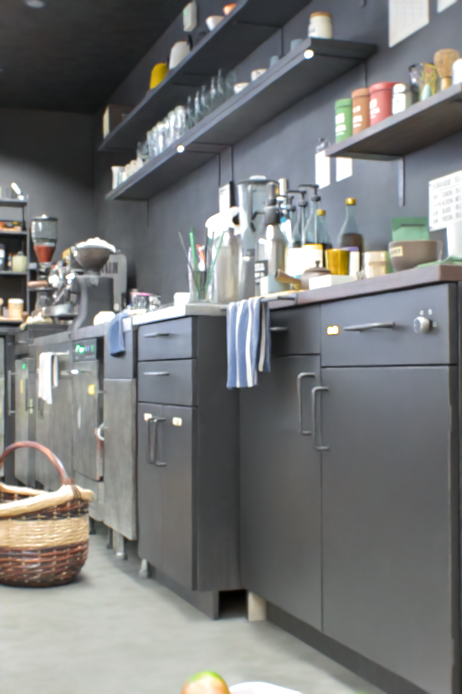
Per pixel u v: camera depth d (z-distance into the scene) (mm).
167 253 5086
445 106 2311
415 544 1855
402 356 1905
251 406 2661
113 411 3529
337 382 2171
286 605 2428
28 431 5466
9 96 6336
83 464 4032
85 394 4004
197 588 2716
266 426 2559
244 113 3673
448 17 2611
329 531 2203
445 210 2597
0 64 5685
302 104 3496
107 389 3621
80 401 4099
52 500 3117
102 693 2107
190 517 2724
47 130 6685
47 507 3133
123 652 2419
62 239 6698
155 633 2596
